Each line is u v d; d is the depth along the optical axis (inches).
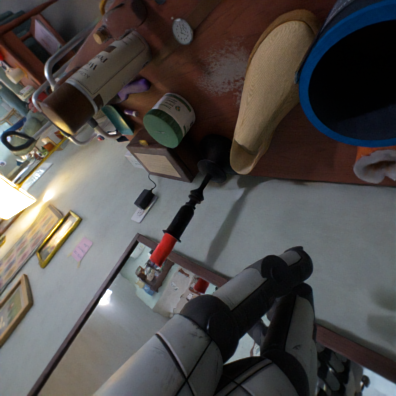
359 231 14.16
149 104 21.61
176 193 29.32
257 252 17.45
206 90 16.18
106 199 41.31
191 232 23.08
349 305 11.99
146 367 2.94
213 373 3.09
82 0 57.41
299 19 8.41
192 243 22.00
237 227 20.18
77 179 63.26
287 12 9.55
